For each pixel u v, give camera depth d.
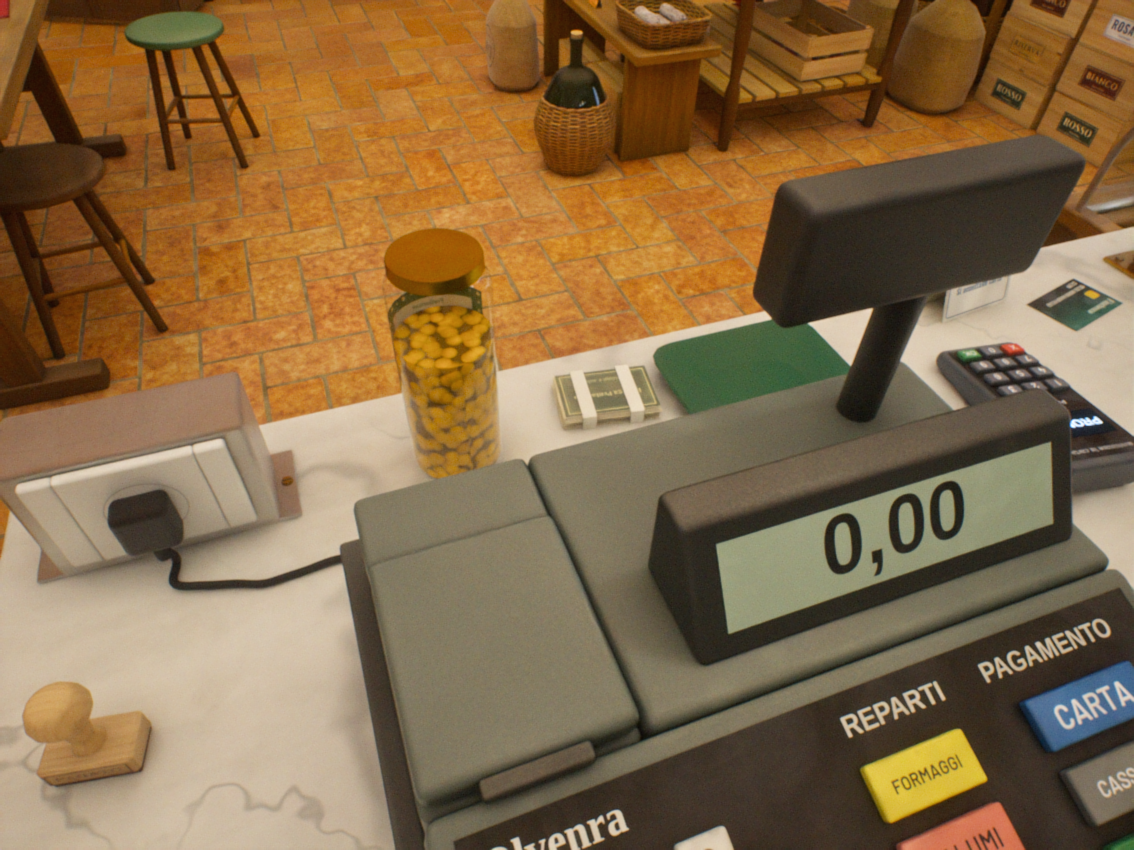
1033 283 0.820
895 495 0.322
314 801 0.439
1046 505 0.349
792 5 3.263
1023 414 0.342
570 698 0.292
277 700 0.480
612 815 0.276
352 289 2.348
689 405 0.652
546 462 0.388
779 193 0.307
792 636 0.321
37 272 2.074
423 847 0.326
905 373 0.442
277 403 1.984
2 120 1.452
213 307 2.270
